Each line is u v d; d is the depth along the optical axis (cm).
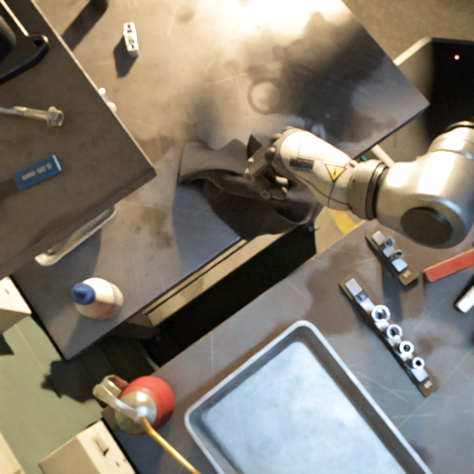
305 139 60.7
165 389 76.3
